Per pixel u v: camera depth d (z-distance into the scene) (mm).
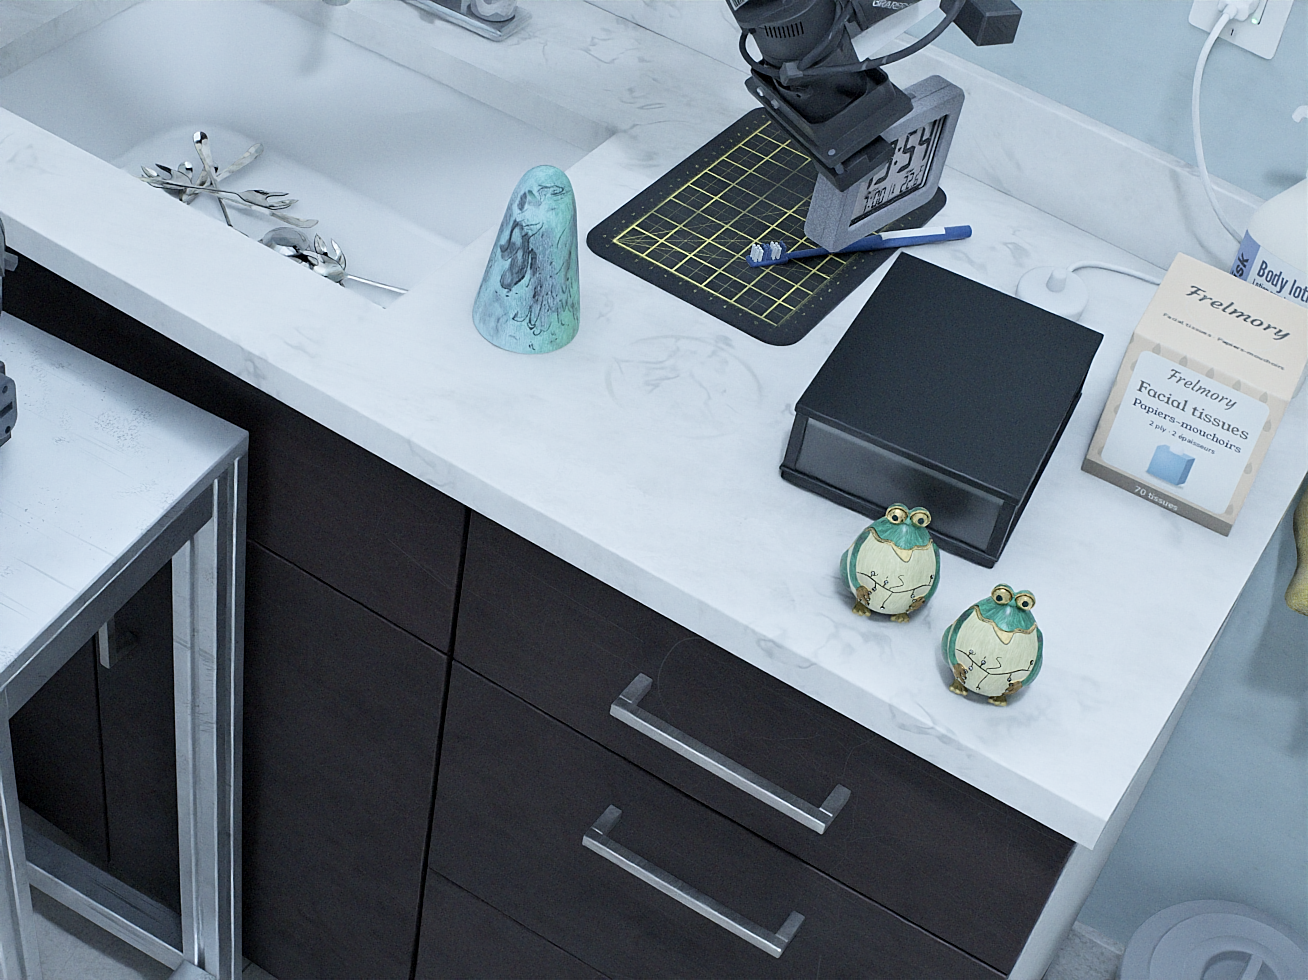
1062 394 1370
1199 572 1366
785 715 1324
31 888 2040
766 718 1335
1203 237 1583
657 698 1382
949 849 1310
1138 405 1370
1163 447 1380
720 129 1663
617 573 1306
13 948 1423
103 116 1753
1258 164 1542
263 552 1533
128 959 2000
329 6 1727
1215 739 1870
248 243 1466
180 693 1600
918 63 1637
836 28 1287
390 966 1768
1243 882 1945
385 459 1368
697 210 1571
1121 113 1583
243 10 1785
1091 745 1238
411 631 1487
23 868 1389
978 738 1229
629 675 1384
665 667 1360
